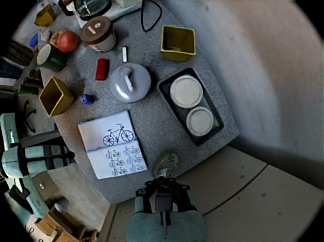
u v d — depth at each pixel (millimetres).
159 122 348
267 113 247
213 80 357
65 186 1170
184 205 154
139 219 118
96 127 312
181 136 361
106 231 253
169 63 334
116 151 325
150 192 216
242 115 364
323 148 87
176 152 364
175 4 289
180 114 351
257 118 296
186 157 370
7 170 61
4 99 413
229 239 122
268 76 191
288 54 113
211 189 276
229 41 236
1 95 474
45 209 247
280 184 150
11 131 189
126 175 351
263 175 206
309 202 63
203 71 350
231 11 161
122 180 351
